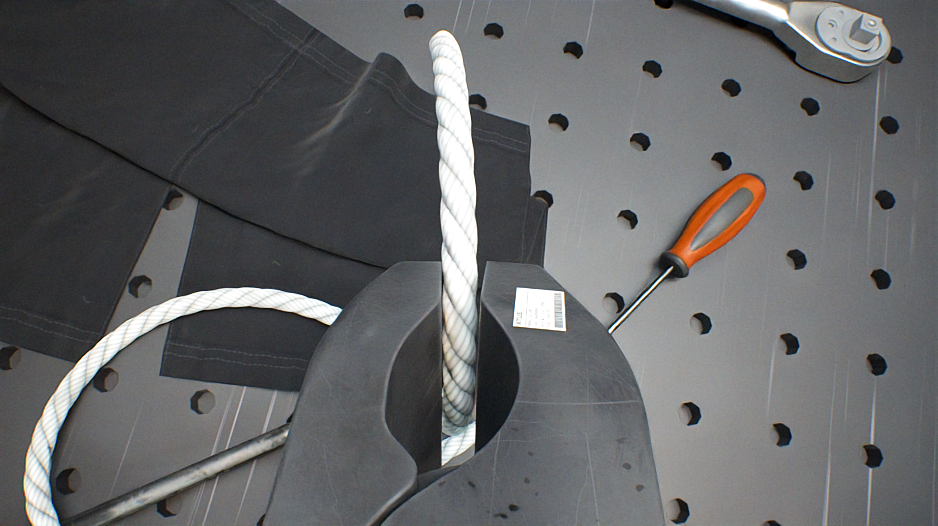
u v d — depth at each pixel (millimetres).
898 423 355
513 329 142
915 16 422
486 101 385
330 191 345
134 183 355
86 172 355
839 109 401
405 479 107
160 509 321
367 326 142
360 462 110
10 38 359
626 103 392
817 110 403
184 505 319
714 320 362
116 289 340
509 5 403
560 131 397
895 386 360
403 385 143
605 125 387
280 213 344
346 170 348
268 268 349
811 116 398
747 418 349
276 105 372
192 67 374
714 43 406
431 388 165
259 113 369
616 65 398
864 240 380
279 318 342
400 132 368
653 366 353
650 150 385
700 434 345
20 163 353
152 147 348
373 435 115
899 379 361
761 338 361
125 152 349
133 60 372
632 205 375
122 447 323
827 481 344
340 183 347
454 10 399
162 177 352
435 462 185
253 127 364
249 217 346
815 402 354
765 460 344
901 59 414
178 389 332
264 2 389
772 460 345
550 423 117
